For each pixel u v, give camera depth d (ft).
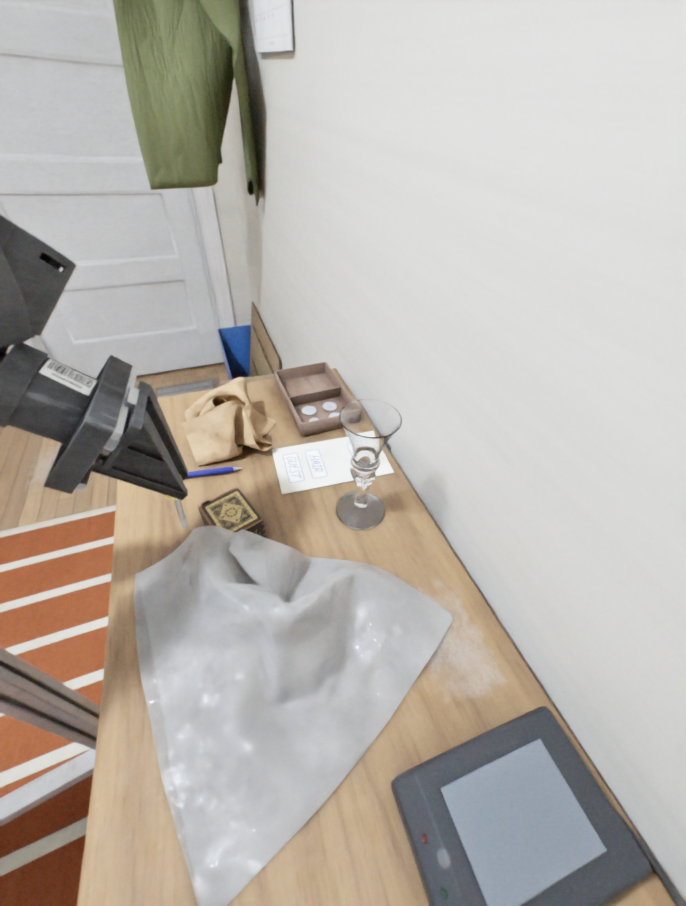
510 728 1.035
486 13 0.987
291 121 2.521
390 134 1.481
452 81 1.131
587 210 0.838
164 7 2.771
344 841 0.959
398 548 1.547
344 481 1.788
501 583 1.436
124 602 1.361
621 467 0.889
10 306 0.791
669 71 0.677
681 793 0.956
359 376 2.372
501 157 1.020
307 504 1.695
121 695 1.161
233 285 6.080
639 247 0.760
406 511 1.681
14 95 4.406
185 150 3.191
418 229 1.440
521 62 0.920
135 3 2.695
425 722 1.130
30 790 2.633
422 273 1.479
